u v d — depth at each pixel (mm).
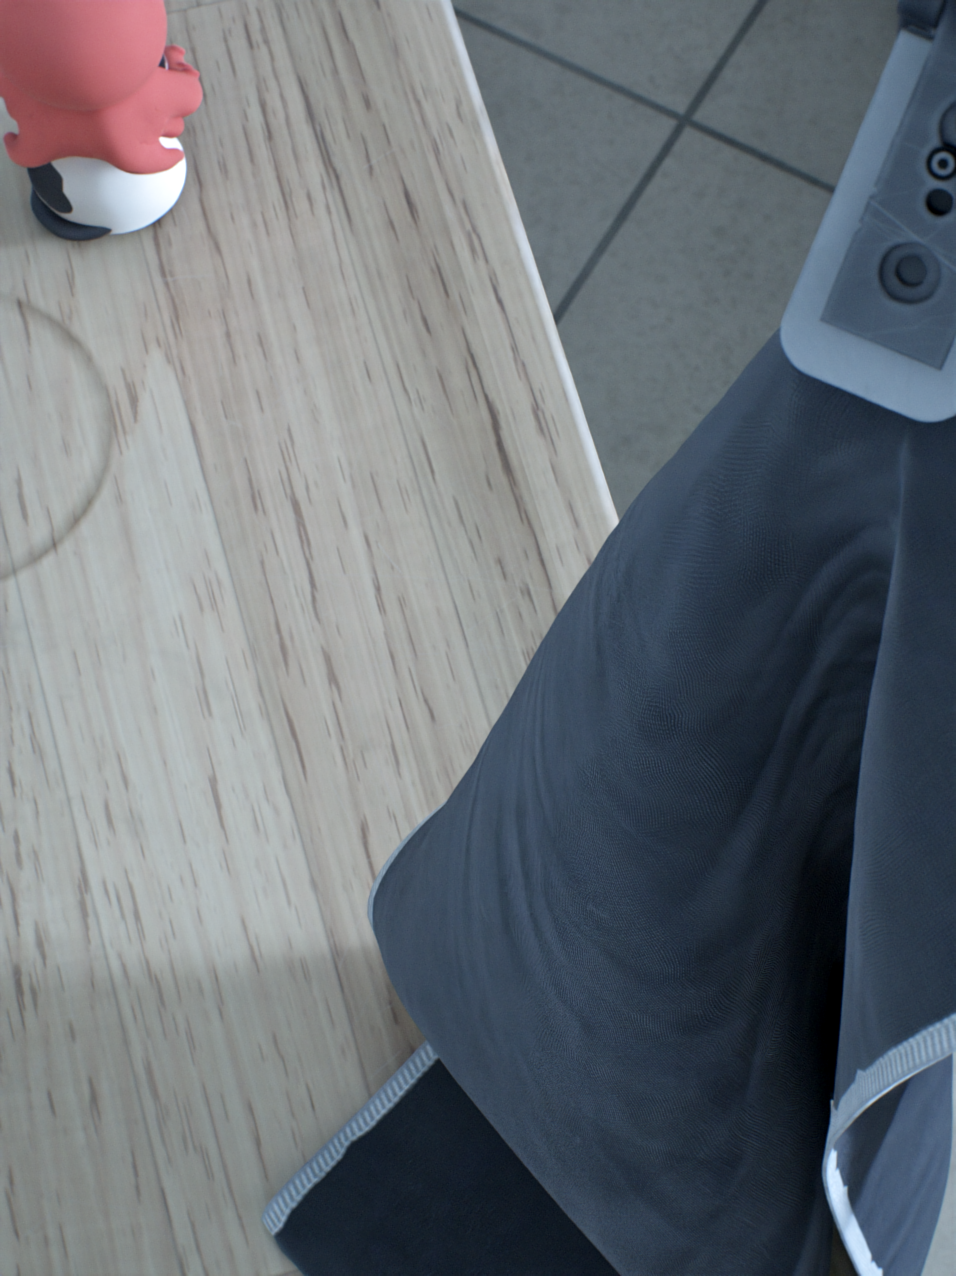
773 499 406
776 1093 549
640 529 440
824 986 610
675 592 430
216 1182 655
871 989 421
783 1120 556
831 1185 501
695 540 422
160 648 703
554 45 1865
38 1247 650
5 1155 658
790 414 392
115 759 693
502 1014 549
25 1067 665
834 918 592
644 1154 544
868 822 412
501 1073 567
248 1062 665
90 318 736
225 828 686
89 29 674
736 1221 564
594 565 471
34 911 679
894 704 397
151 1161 657
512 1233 647
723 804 465
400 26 767
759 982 517
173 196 739
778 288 1799
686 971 497
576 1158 559
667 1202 556
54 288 739
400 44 765
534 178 1829
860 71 1856
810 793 503
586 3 1876
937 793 397
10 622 706
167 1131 660
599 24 1870
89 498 717
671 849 471
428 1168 653
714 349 1783
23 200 749
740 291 1798
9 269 742
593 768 469
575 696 471
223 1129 660
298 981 672
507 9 1875
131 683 700
